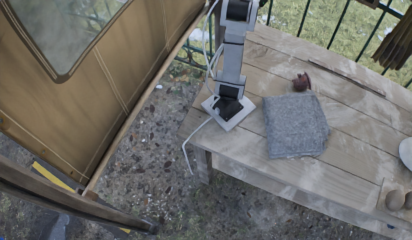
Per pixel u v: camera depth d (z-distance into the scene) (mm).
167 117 1983
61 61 2275
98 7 2531
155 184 1773
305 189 888
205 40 2269
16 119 2027
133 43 2222
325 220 1616
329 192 874
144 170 1814
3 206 1682
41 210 1684
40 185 510
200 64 2083
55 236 1603
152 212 1691
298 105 994
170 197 1733
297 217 1640
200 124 1005
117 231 1626
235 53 739
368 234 1539
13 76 2246
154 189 1758
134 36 2134
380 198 835
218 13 1286
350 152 933
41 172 1801
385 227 1326
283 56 1130
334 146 947
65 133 1953
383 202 827
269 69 1101
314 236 1575
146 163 1838
